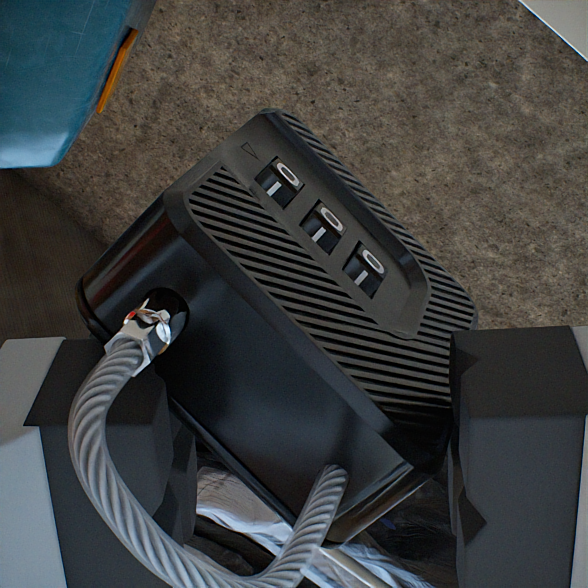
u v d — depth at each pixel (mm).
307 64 1666
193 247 87
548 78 1561
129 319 86
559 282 1832
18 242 1969
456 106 1643
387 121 1700
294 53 1658
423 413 95
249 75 1712
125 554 87
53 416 84
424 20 1553
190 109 1794
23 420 84
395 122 1697
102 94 1027
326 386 89
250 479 93
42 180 2014
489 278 1871
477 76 1594
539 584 87
